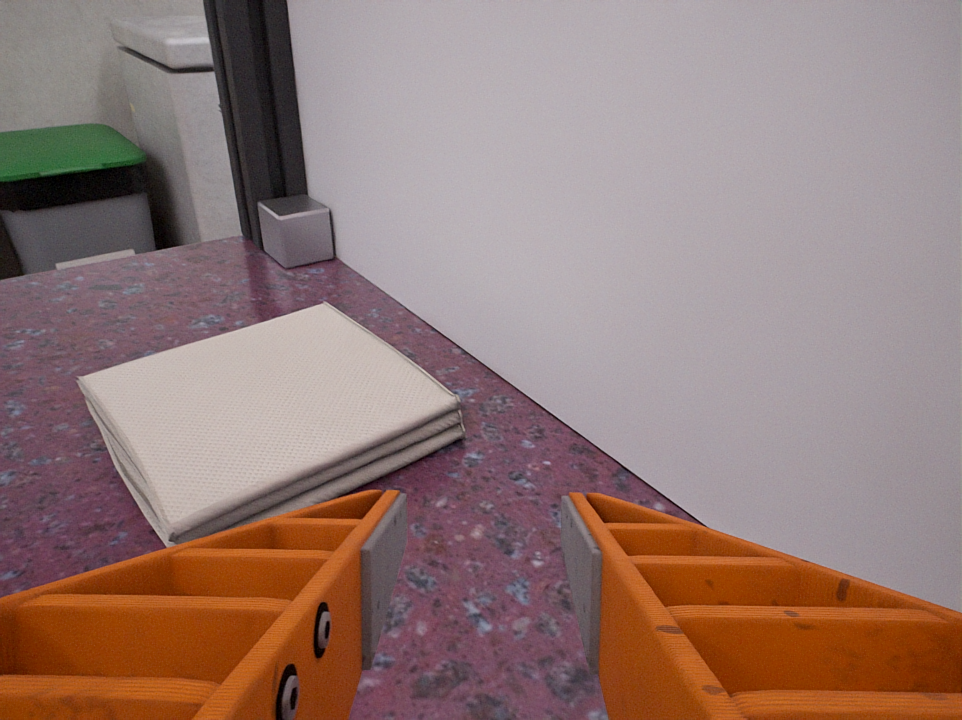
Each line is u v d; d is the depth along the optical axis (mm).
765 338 210
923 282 168
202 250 475
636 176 232
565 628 215
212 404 273
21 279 426
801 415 207
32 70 1684
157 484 234
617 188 241
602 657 67
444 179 330
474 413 314
